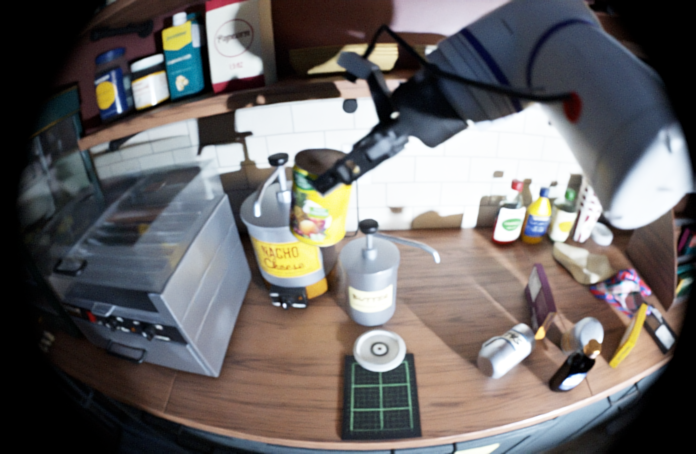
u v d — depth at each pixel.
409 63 0.644
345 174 0.279
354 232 0.904
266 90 0.465
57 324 0.501
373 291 0.562
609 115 0.111
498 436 0.512
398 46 0.621
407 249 0.828
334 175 0.302
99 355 0.508
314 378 0.523
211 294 0.525
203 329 0.479
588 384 0.420
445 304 0.658
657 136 0.083
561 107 0.152
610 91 0.108
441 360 0.539
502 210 0.758
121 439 0.949
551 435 0.660
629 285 0.571
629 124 0.098
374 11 0.571
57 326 0.510
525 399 0.436
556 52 0.143
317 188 0.319
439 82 0.244
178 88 0.523
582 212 0.742
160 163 0.779
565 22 0.137
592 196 0.692
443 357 0.545
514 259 0.763
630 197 0.112
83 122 0.678
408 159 0.779
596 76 0.116
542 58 0.157
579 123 0.136
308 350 0.577
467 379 0.496
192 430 0.546
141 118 0.477
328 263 0.673
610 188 0.120
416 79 0.254
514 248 0.801
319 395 0.492
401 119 0.265
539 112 0.677
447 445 0.518
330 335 0.607
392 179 0.813
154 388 0.469
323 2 0.558
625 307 0.545
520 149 0.744
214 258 0.550
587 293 0.622
